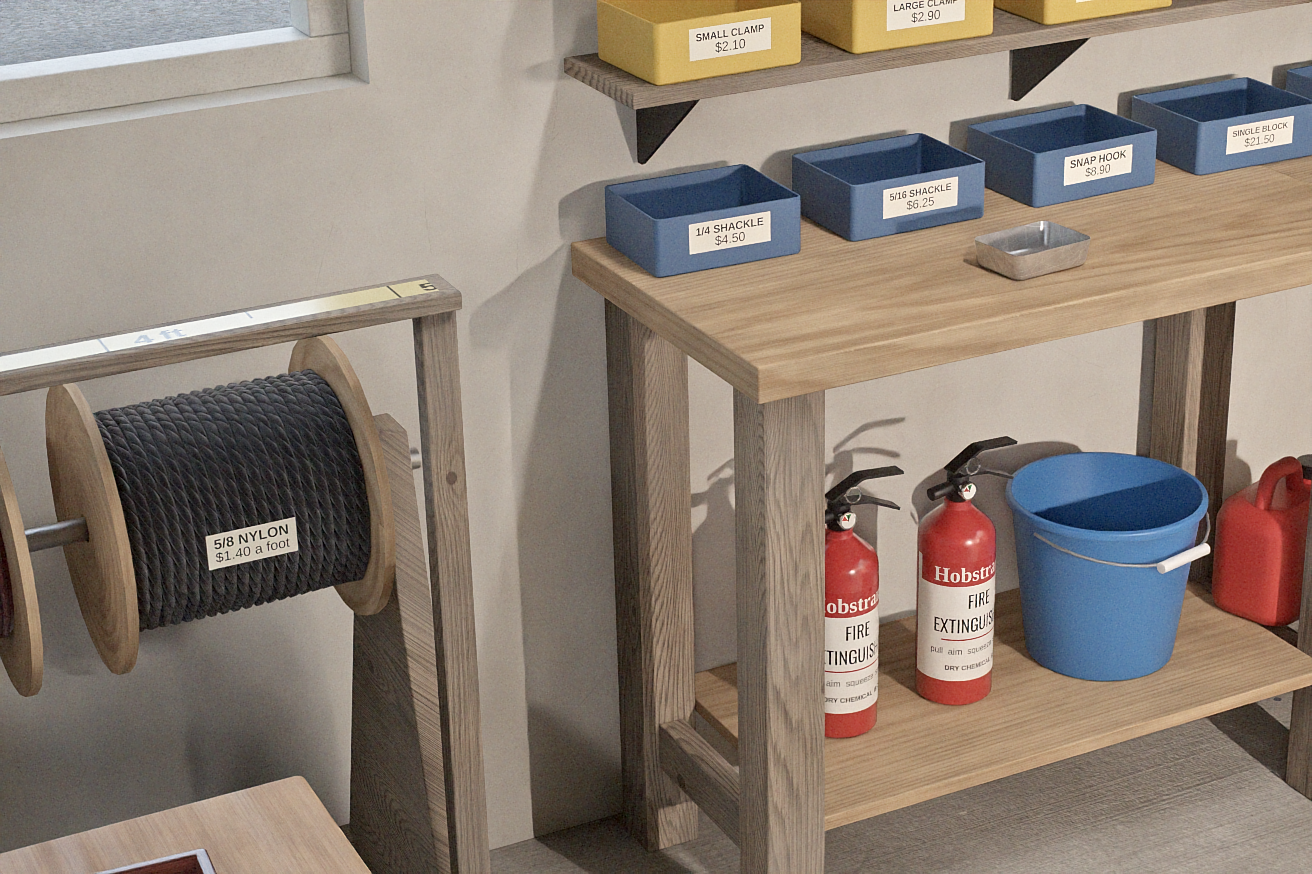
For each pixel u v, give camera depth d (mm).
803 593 2889
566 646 3332
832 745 3199
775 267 3005
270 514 2654
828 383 2751
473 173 3025
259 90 2911
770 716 2931
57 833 3082
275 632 3123
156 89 2871
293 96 2886
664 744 3298
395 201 2991
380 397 3074
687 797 3370
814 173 3133
